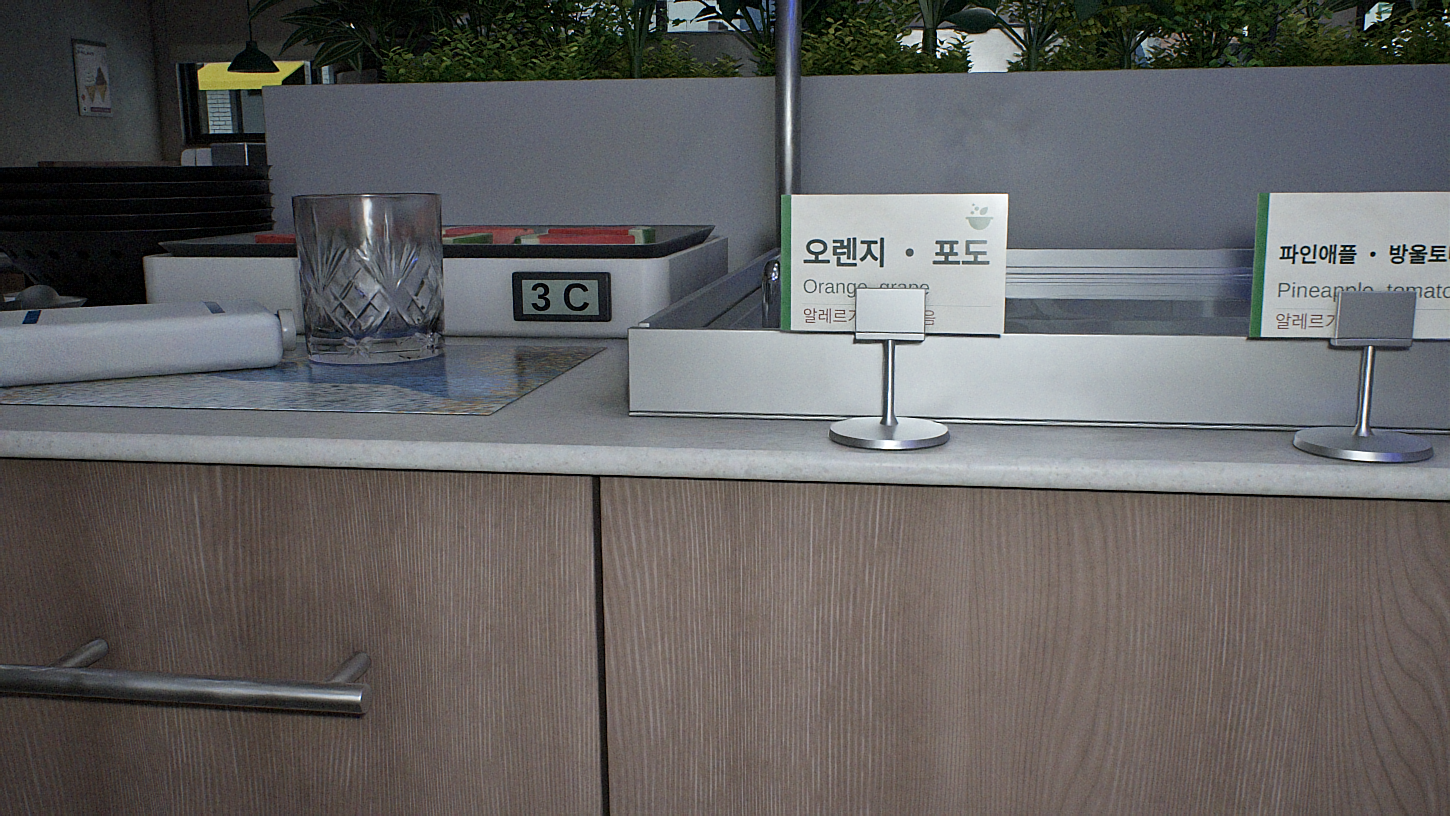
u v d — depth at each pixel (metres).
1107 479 0.480
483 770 0.566
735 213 1.123
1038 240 1.088
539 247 0.828
